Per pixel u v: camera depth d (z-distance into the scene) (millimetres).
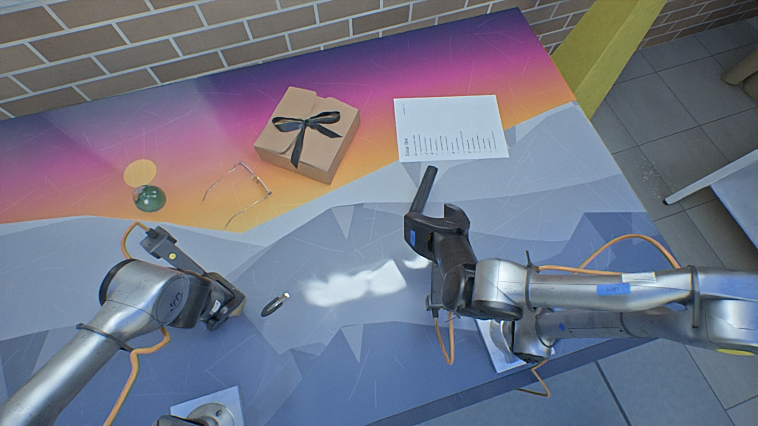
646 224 890
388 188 920
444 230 638
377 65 1069
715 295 335
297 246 860
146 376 753
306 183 923
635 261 855
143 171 931
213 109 1005
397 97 1026
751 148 1907
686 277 344
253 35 1223
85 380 334
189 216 886
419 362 768
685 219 1754
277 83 1041
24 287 819
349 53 1085
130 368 758
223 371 758
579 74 1324
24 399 297
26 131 973
